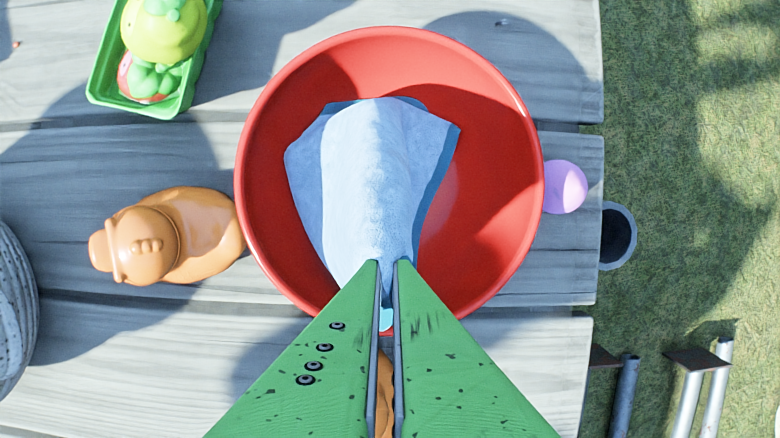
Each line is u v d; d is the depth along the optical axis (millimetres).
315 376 93
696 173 923
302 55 273
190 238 314
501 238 318
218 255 320
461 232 349
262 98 274
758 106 918
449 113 342
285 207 335
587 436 958
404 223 180
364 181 208
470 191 350
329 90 328
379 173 209
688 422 885
